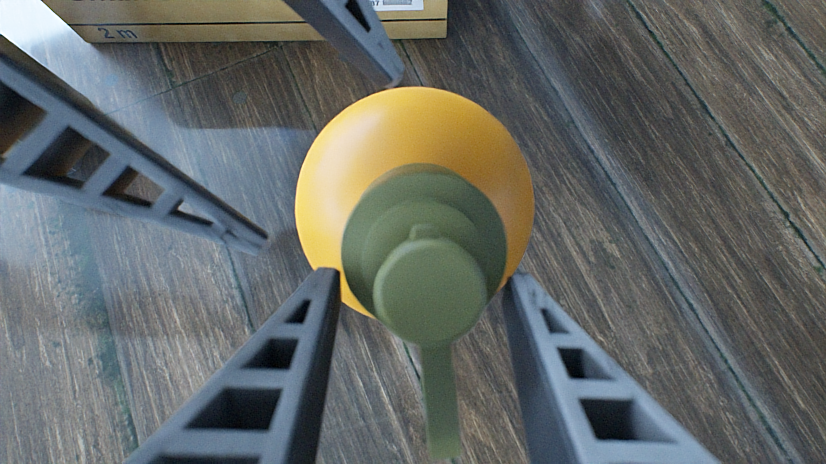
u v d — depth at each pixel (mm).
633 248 343
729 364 317
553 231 350
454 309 72
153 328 345
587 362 78
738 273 334
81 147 97
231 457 58
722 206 349
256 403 70
